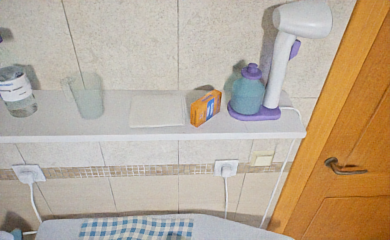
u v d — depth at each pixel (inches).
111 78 30.02
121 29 26.66
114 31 26.73
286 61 25.28
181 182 42.71
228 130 27.05
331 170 44.02
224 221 44.57
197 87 31.63
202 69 30.17
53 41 26.91
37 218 45.87
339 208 52.38
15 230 40.55
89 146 36.28
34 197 42.24
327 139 39.28
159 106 28.48
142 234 42.25
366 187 47.94
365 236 60.97
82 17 25.66
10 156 36.33
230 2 25.80
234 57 29.53
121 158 38.22
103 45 27.55
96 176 40.24
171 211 47.67
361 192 48.84
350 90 33.94
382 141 40.94
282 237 43.15
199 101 26.16
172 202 45.97
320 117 35.41
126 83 30.57
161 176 41.40
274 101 27.95
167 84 31.06
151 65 29.38
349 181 46.38
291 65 30.71
